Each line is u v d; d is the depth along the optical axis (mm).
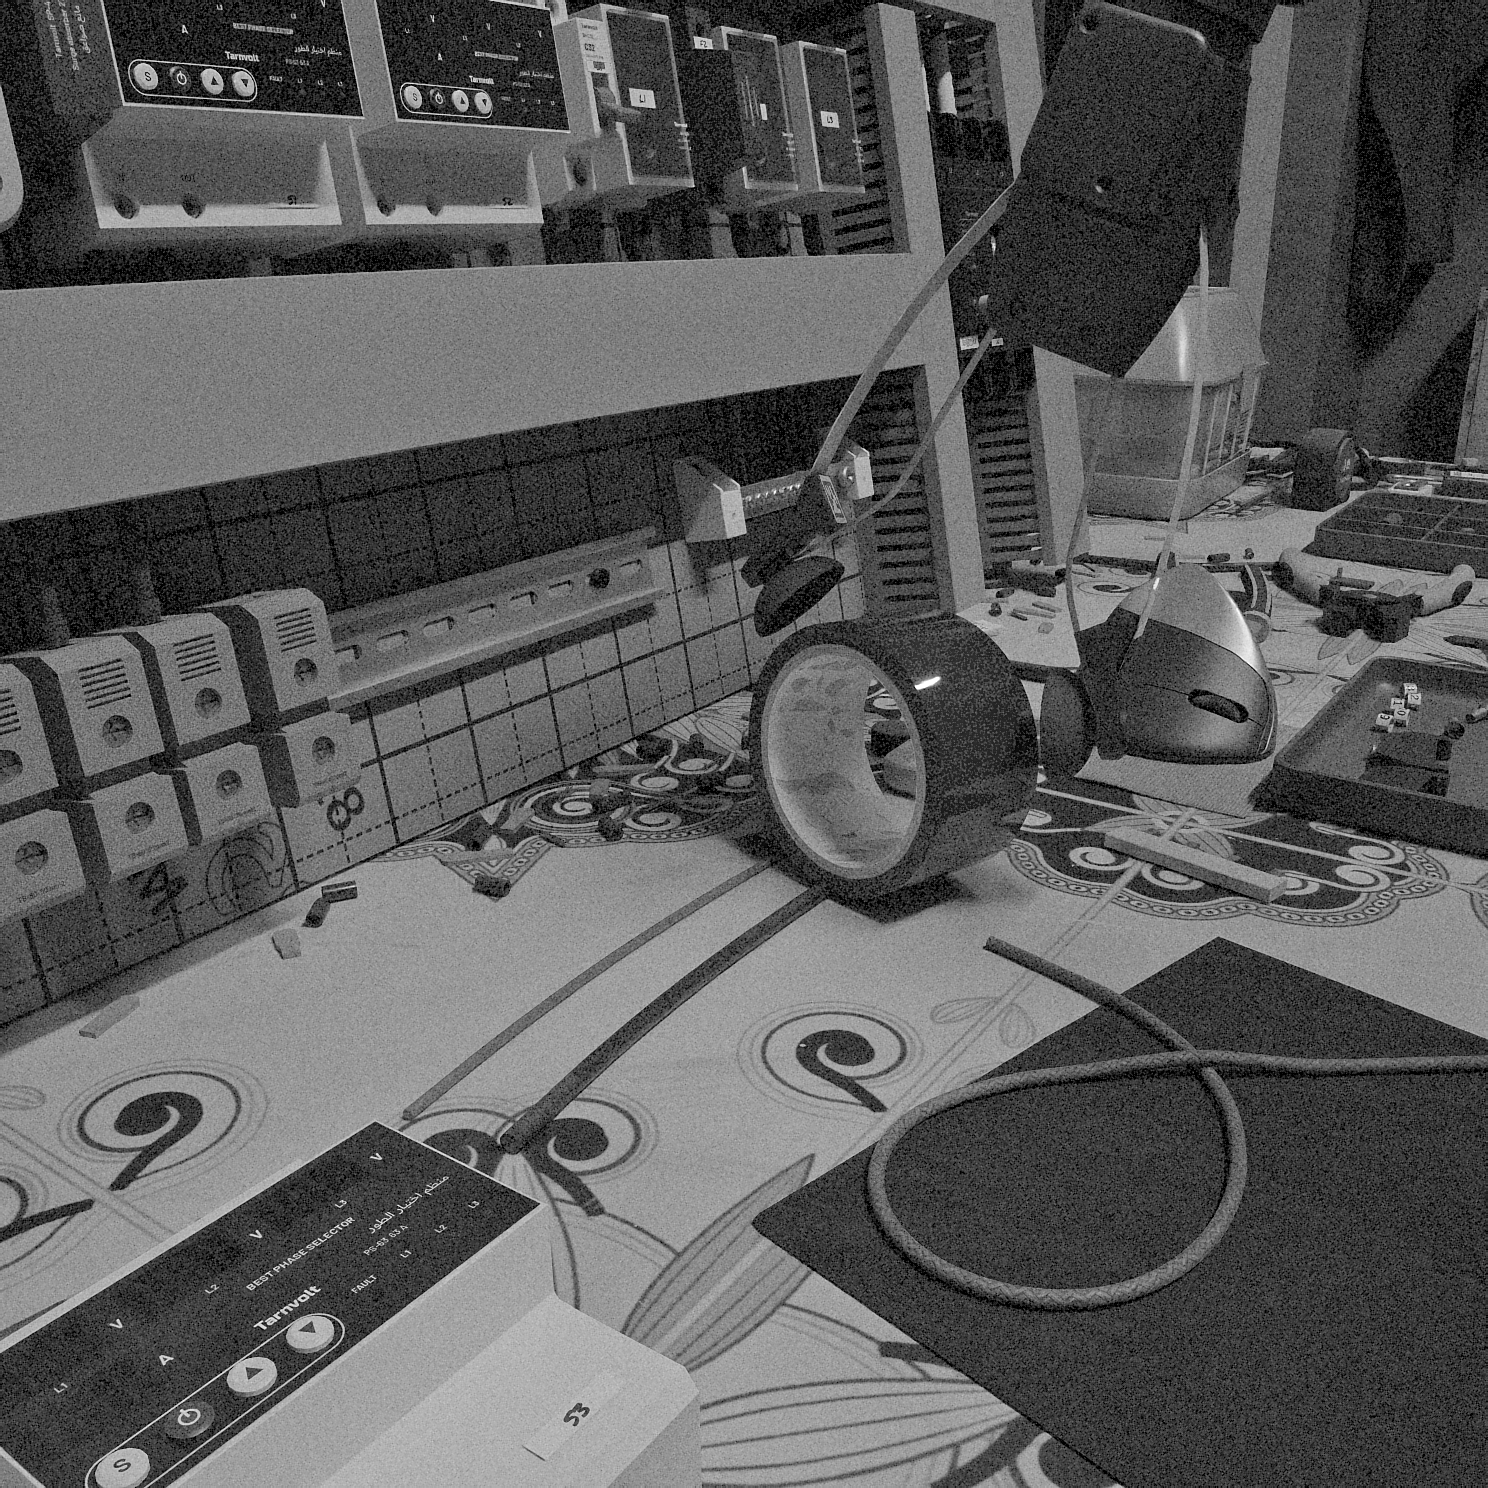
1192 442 454
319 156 462
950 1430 290
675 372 603
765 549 513
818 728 550
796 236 785
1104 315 443
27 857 385
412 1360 225
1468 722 694
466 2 483
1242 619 676
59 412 383
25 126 375
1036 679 767
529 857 555
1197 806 603
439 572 577
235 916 501
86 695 393
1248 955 480
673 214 660
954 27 859
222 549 495
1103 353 448
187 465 416
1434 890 528
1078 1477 279
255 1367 209
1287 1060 409
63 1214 352
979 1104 399
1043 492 922
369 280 469
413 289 485
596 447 653
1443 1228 346
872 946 488
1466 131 2418
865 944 489
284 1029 436
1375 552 1035
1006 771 489
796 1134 387
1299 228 2299
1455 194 2443
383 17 454
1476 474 1318
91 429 391
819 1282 332
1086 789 623
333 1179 254
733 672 742
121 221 405
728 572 737
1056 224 440
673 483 699
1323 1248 340
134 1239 344
